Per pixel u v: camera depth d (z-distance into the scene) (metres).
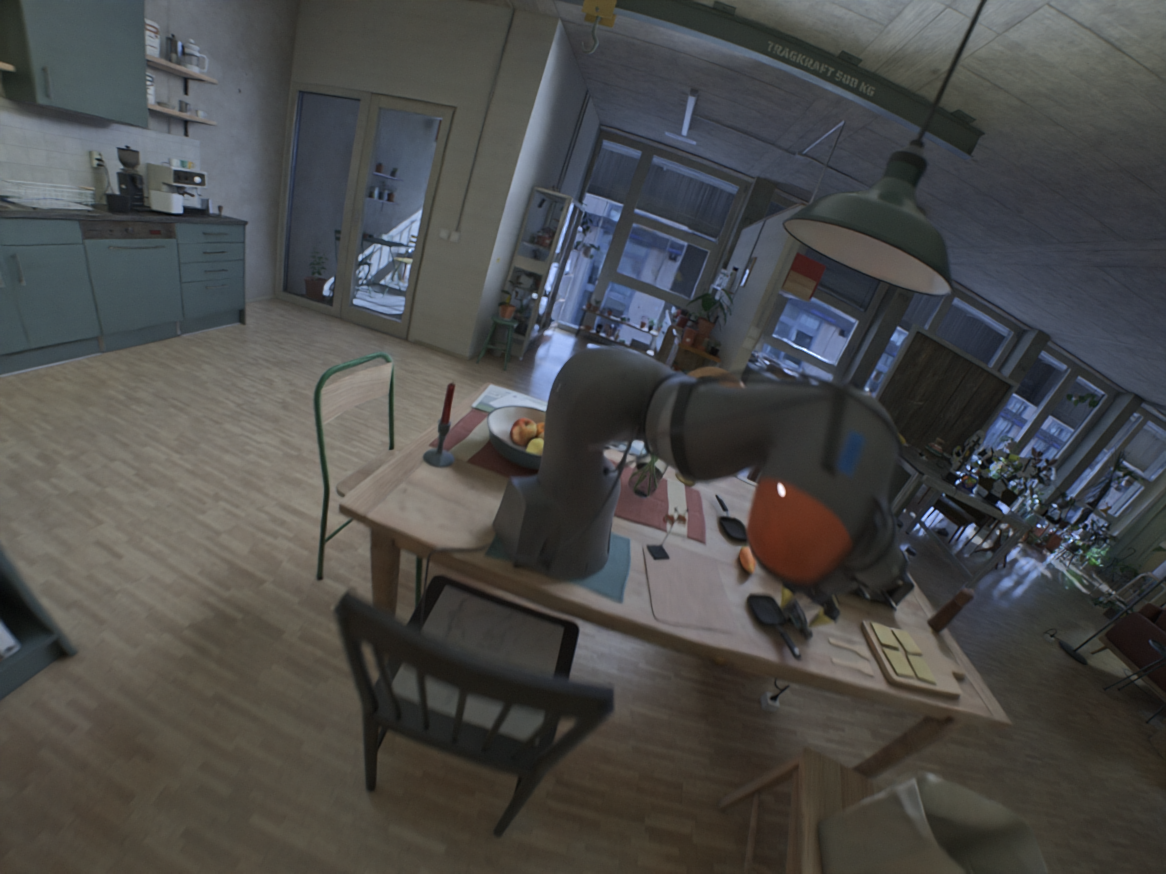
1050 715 1.855
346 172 4.024
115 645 0.892
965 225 3.028
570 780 1.078
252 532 1.433
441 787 0.954
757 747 1.326
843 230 0.890
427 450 1.046
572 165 4.373
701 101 3.101
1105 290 2.595
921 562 3.239
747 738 1.353
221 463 1.668
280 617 1.199
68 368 1.777
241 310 2.985
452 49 2.594
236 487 1.588
